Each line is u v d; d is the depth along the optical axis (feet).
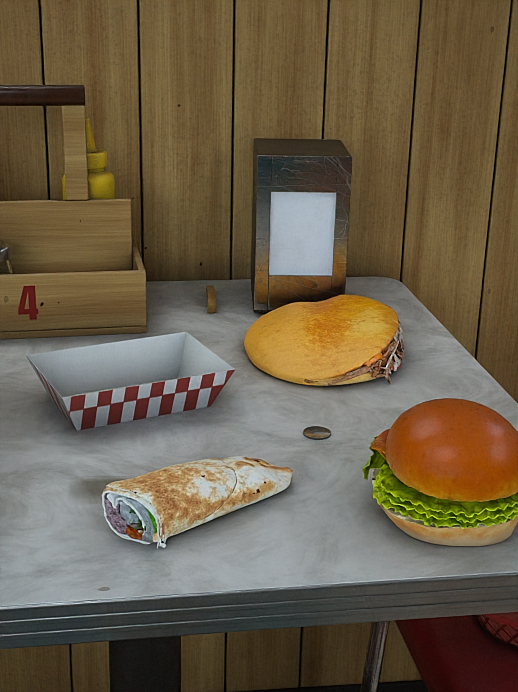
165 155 4.262
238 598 2.255
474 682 3.330
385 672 5.293
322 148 3.911
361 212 4.446
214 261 4.441
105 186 3.888
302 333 3.463
